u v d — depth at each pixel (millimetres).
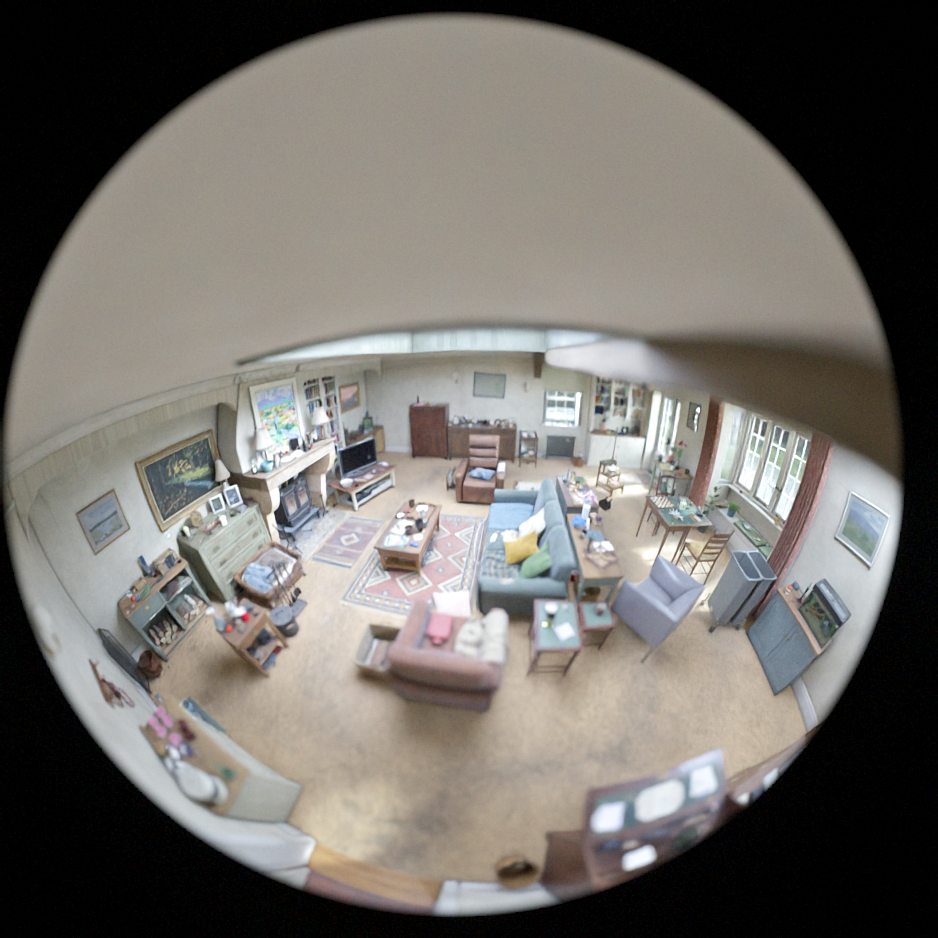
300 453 3585
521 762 1174
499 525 3590
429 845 499
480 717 1613
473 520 4504
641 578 2884
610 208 139
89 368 183
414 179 128
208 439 2761
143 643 1262
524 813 731
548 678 1905
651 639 1719
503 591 2380
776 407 293
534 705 1666
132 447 1592
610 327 857
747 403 393
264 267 230
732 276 158
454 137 81
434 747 1352
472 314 839
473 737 1436
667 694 1367
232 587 2502
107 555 1129
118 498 1388
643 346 962
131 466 1586
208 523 2543
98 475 1120
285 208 127
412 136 78
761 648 1133
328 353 2212
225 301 293
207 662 1607
